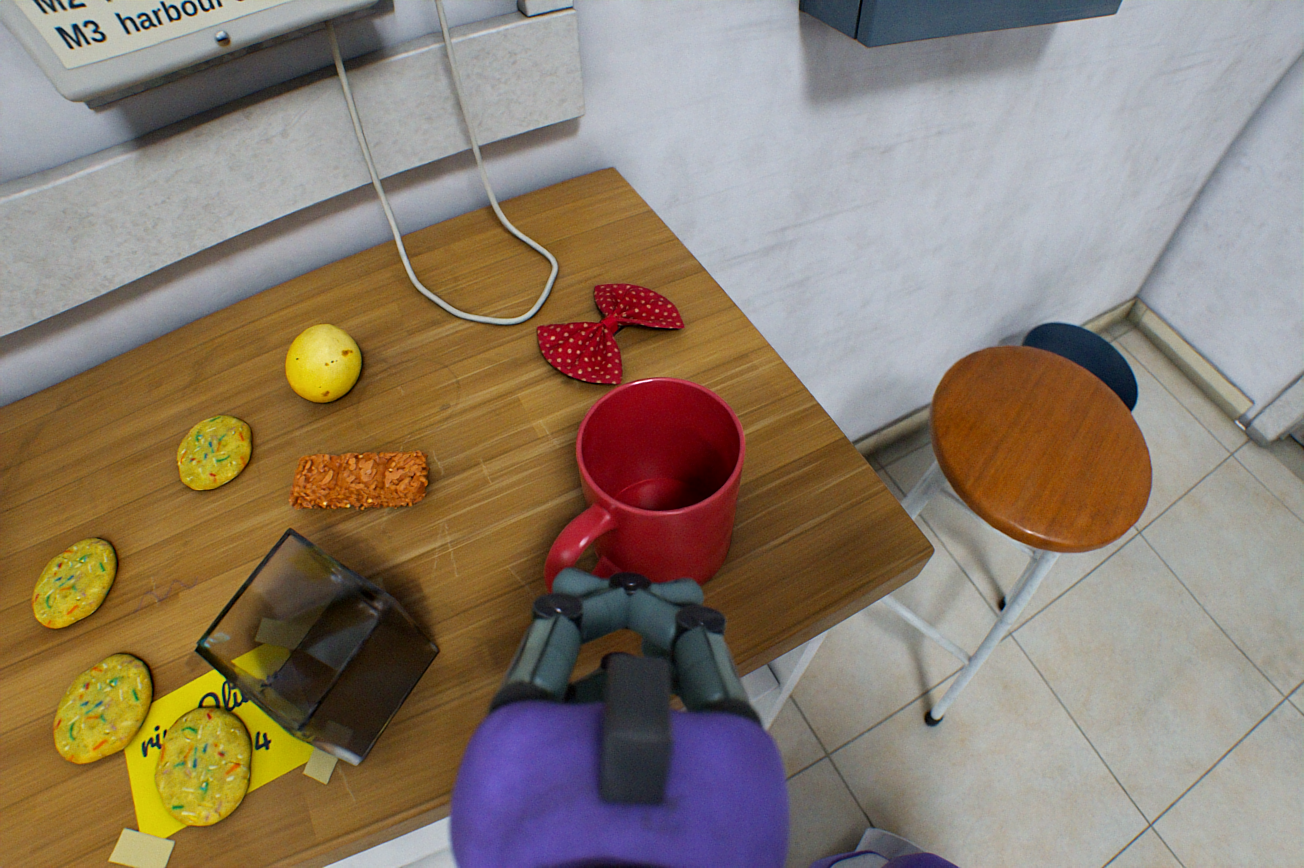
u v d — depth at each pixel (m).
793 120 0.717
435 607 0.388
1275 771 1.059
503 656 0.371
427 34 0.478
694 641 0.224
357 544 0.413
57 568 0.388
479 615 0.386
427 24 0.472
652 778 0.142
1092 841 1.014
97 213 0.417
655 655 0.288
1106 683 1.181
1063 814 1.046
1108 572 1.321
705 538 0.344
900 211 0.928
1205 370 1.578
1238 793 1.040
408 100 0.485
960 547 1.376
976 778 1.100
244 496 0.434
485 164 0.594
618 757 0.140
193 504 0.430
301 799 0.321
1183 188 1.351
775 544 0.408
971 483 0.757
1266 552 1.322
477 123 0.529
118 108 0.400
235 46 0.343
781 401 0.471
